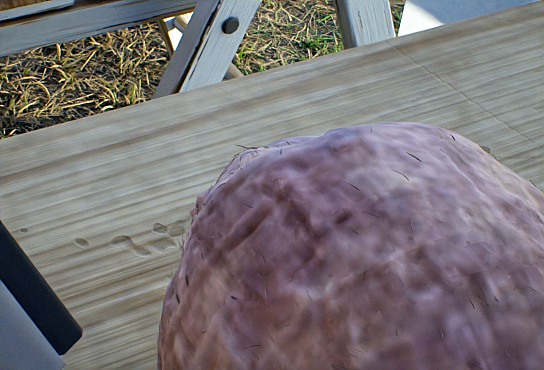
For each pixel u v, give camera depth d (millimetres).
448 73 213
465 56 218
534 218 122
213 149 191
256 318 117
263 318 116
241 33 827
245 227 122
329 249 116
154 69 1529
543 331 111
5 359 72
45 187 180
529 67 218
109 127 191
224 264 121
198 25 811
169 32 1365
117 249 172
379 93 207
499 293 112
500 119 205
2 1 780
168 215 179
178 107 197
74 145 187
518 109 208
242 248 120
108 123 192
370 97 205
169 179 184
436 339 110
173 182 184
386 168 121
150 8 840
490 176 123
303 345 114
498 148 200
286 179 121
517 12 231
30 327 72
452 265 113
